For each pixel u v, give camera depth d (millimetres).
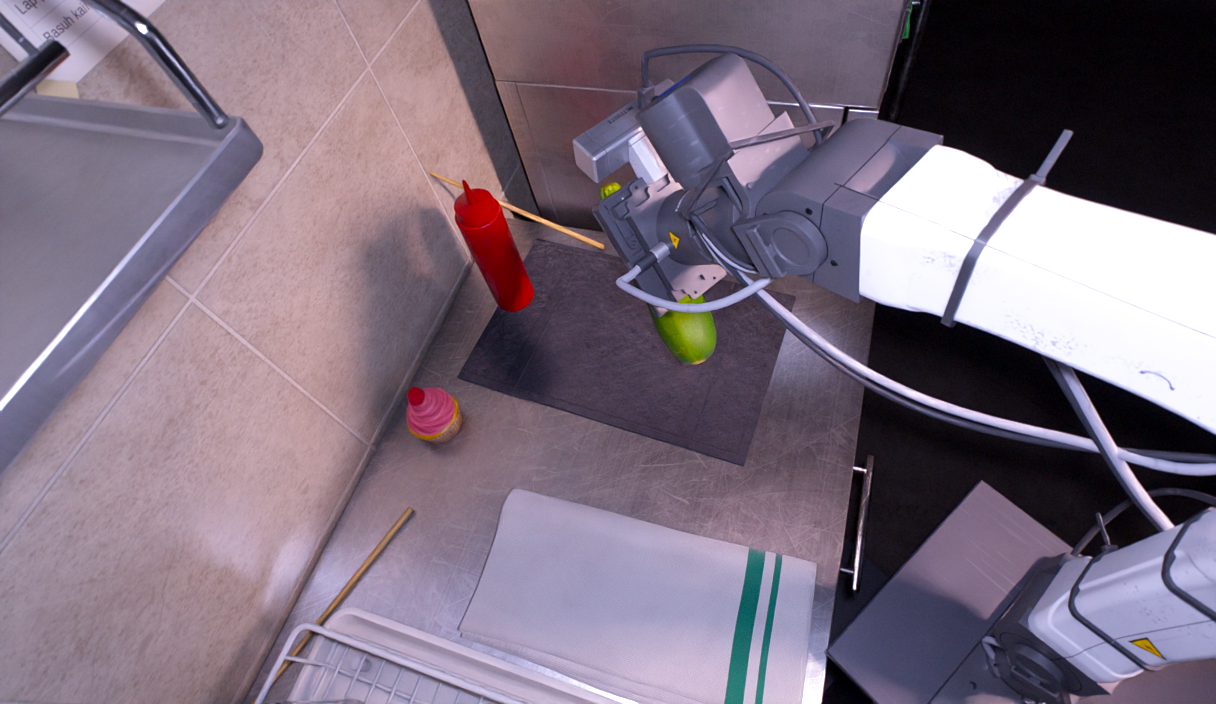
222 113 242
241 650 625
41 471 424
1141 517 1377
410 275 773
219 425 551
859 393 713
